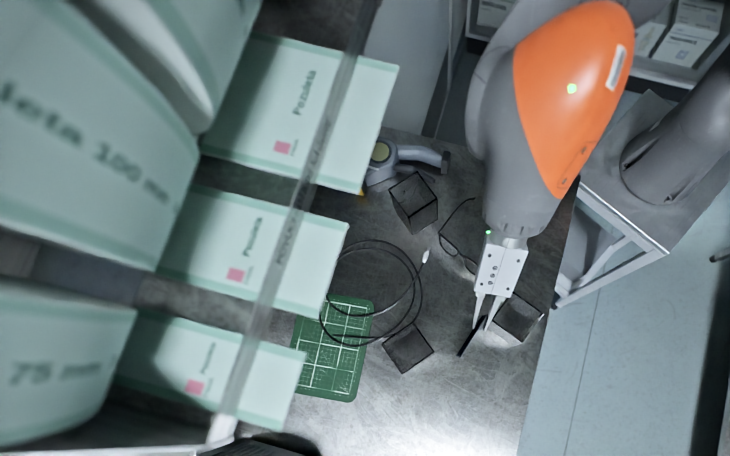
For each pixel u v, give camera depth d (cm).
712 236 155.5
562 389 146.2
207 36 16.7
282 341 58.7
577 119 24.3
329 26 27.6
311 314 24.0
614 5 21.3
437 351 58.5
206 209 25.1
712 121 57.1
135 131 14.4
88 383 16.0
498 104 26.3
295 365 23.5
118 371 23.5
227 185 25.7
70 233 13.0
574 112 23.9
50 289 18.1
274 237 24.8
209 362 23.6
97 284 30.5
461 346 58.6
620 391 146.0
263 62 26.8
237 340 23.8
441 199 62.3
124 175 14.4
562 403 145.4
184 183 19.1
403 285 60.1
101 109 12.9
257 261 24.5
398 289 60.0
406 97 104.2
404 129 111.0
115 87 13.1
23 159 11.2
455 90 165.8
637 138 73.6
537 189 29.7
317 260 24.6
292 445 56.4
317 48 26.9
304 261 24.5
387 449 56.3
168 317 24.0
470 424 56.8
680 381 146.6
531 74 23.6
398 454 56.2
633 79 159.3
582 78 22.4
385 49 79.3
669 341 148.9
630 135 78.4
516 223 33.1
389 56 82.7
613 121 163.4
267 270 22.2
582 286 119.0
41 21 10.8
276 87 26.5
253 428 56.8
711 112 56.6
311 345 58.3
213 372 23.5
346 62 24.9
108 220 14.3
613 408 145.1
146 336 23.8
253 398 23.2
